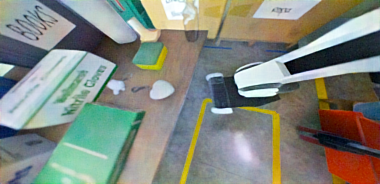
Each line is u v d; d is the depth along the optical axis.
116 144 0.120
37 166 0.132
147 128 0.147
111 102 0.177
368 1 0.833
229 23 0.834
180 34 0.227
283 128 0.704
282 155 0.643
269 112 0.760
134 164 0.129
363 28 0.133
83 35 0.224
